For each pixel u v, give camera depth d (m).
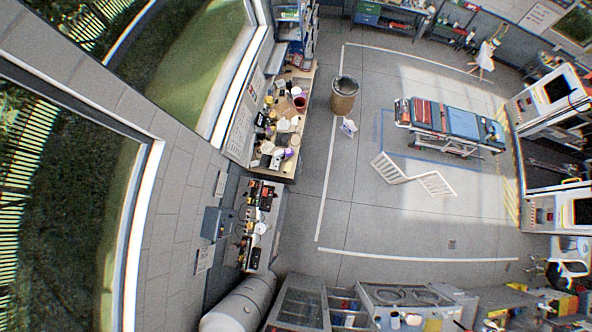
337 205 2.781
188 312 1.184
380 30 3.747
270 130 2.108
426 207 2.631
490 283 2.086
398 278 2.376
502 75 3.213
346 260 2.543
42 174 1.879
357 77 3.377
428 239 2.488
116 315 0.617
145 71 3.796
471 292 1.883
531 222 2.040
